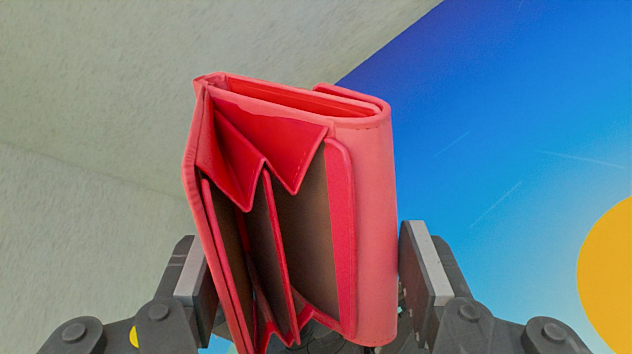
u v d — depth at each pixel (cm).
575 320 37.9
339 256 14.3
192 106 98.4
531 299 41.2
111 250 121.7
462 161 52.5
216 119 14.7
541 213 43.2
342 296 15.4
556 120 45.2
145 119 103.0
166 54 83.8
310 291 17.0
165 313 10.2
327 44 81.1
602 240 38.3
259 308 16.1
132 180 131.4
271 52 83.1
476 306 10.4
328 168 12.5
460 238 49.2
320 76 89.1
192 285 11.3
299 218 15.1
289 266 17.4
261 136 13.6
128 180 131.4
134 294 121.7
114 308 116.7
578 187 41.3
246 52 83.1
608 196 39.1
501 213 46.4
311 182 13.6
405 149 60.5
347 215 12.7
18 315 101.5
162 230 134.7
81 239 117.3
